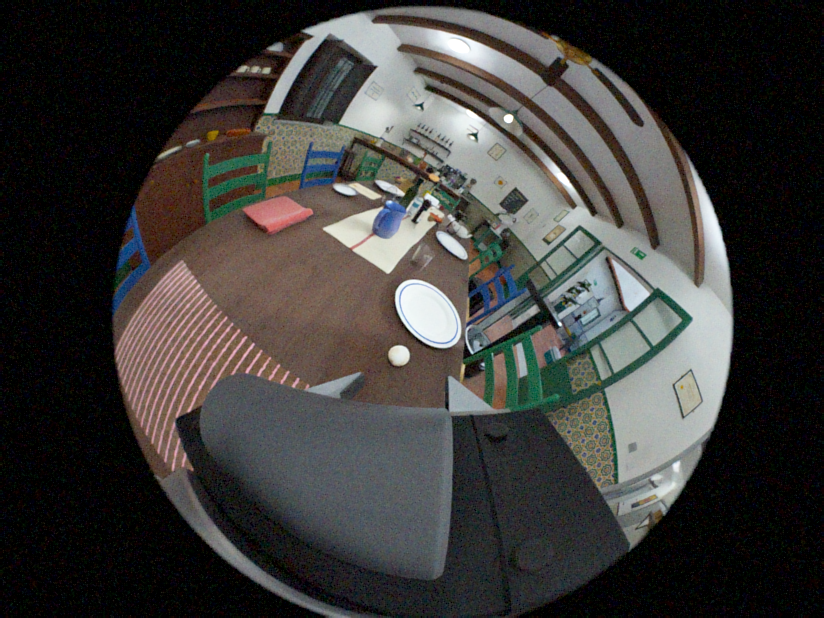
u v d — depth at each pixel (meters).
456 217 1.795
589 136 0.614
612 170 0.743
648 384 0.592
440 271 0.806
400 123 2.499
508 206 3.948
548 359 3.268
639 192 0.510
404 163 2.294
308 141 1.307
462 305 0.750
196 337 0.144
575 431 1.094
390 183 1.312
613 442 0.651
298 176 1.735
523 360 2.577
